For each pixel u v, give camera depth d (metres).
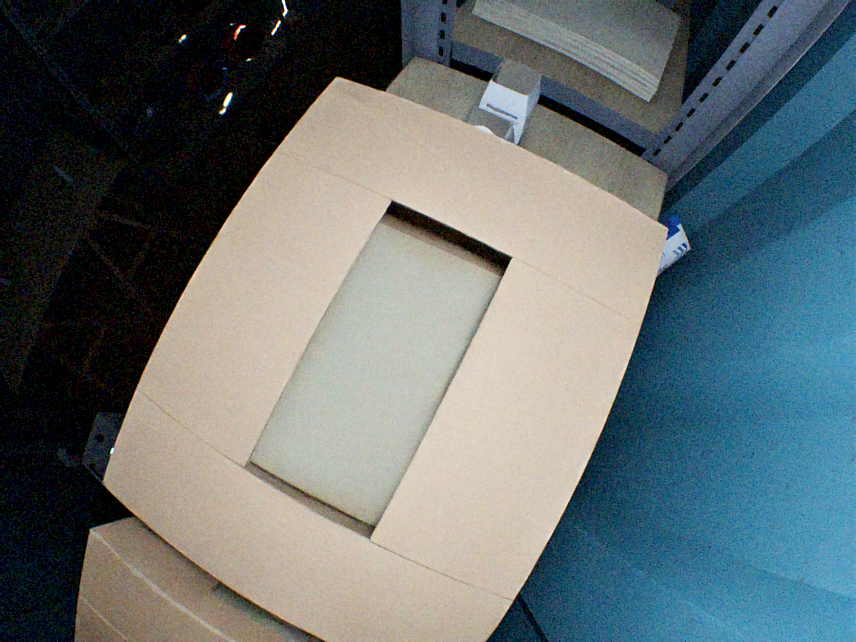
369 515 0.355
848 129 0.183
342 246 0.258
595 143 0.522
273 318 0.247
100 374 1.658
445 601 0.213
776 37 0.225
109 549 0.204
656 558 0.242
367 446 0.370
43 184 1.091
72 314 1.714
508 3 0.519
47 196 1.079
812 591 0.104
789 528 0.153
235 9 1.812
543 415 0.240
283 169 0.269
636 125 0.540
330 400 0.377
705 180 0.426
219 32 1.878
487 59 0.567
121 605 0.193
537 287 0.257
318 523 0.221
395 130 0.279
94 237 1.794
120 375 1.665
